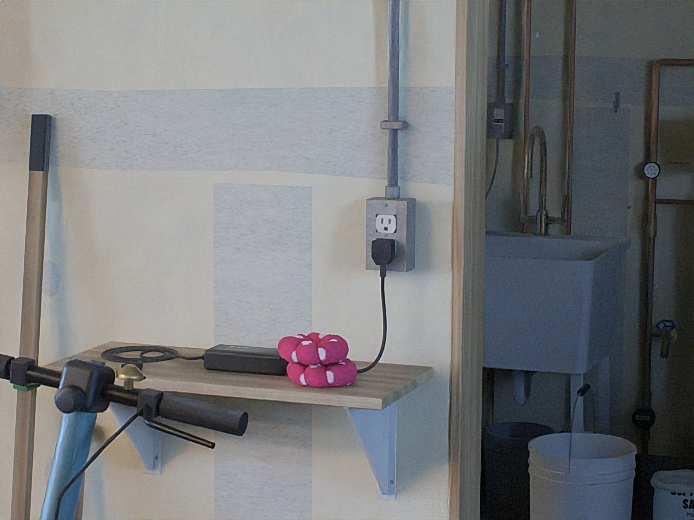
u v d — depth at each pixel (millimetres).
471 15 2760
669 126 5453
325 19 2825
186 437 2028
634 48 5459
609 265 5179
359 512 2917
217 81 2907
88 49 2983
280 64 2863
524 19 5571
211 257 2952
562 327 5003
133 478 3061
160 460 3038
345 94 2829
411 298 2835
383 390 2651
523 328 5045
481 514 5412
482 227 2889
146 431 3007
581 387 4751
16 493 3017
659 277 5525
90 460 2087
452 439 2838
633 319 5572
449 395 2834
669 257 5506
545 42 5556
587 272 4953
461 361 2816
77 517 3043
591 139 5544
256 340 2942
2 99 3055
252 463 2975
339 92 2832
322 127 2851
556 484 4687
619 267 5336
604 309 5182
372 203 2788
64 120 3017
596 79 5514
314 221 2878
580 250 5415
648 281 5483
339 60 2826
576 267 4955
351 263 2864
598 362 5630
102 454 3077
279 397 2654
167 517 3048
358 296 2868
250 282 2932
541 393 5712
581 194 5579
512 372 5738
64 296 3063
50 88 3018
